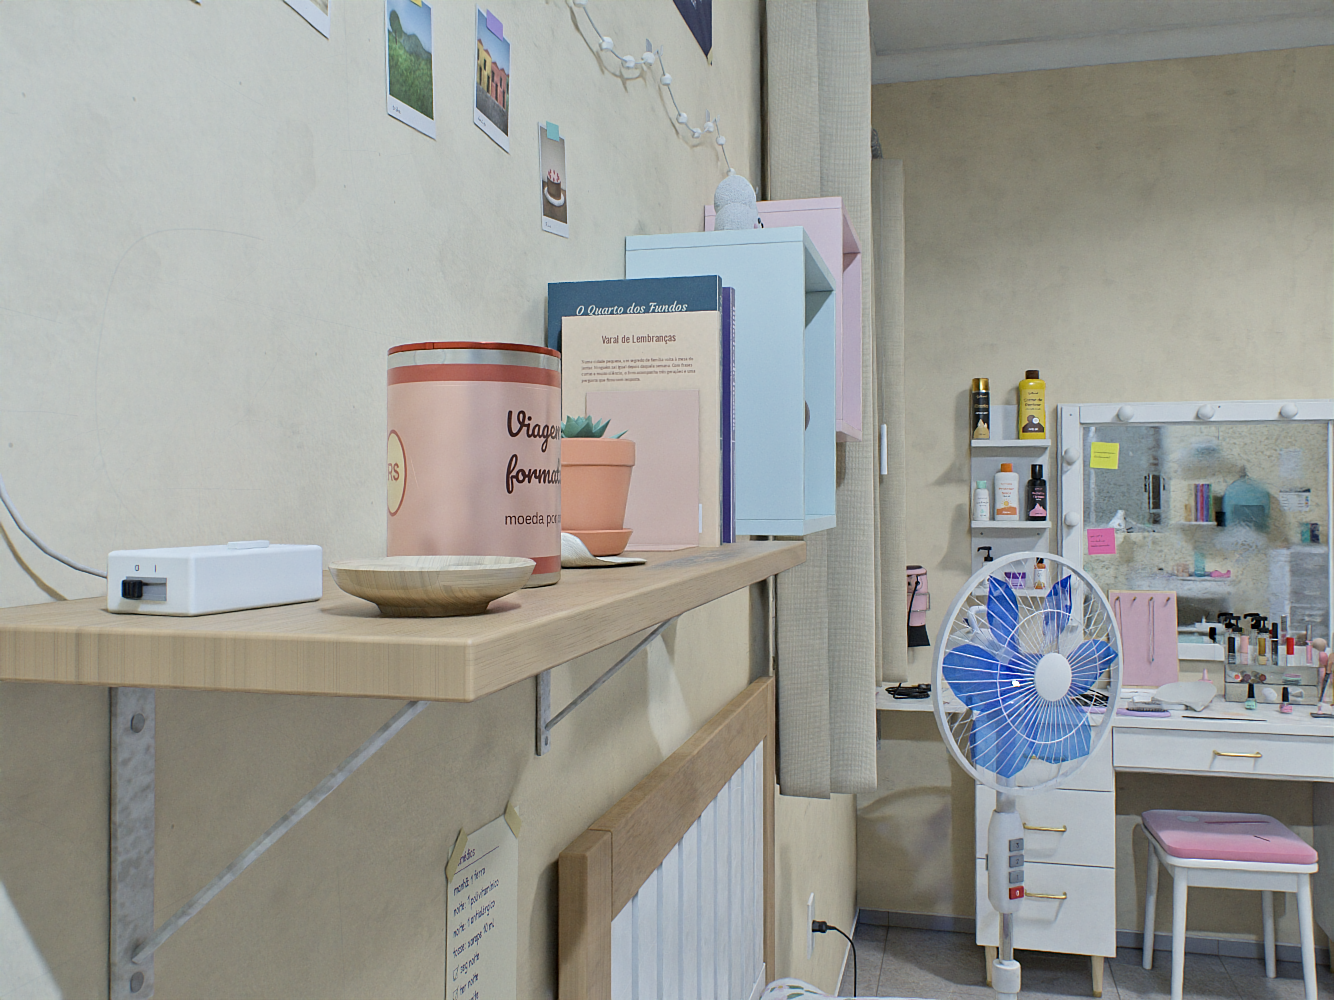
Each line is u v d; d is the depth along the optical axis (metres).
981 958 3.383
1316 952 3.336
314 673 0.334
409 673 0.327
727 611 1.685
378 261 0.684
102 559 0.465
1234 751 2.989
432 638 0.327
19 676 0.359
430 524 0.486
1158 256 3.464
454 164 0.787
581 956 0.942
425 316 0.744
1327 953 3.329
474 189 0.819
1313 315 3.360
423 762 0.739
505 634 0.346
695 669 1.484
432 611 0.383
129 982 0.472
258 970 0.566
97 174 0.463
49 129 0.438
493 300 0.851
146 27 0.491
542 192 0.948
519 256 0.901
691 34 1.473
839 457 1.891
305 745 0.607
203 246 0.527
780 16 1.893
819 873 2.730
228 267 0.545
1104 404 3.465
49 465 0.438
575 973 0.944
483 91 0.833
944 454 3.611
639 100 1.236
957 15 3.329
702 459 0.896
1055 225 3.536
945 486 3.609
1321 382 3.353
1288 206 3.379
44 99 0.436
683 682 1.421
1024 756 3.087
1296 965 3.331
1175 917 3.001
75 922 0.450
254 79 0.565
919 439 3.630
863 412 1.895
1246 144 3.408
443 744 0.768
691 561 0.697
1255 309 3.398
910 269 3.641
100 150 0.464
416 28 0.731
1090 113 3.515
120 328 0.475
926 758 3.616
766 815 1.803
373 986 0.676
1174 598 3.408
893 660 2.996
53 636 0.356
